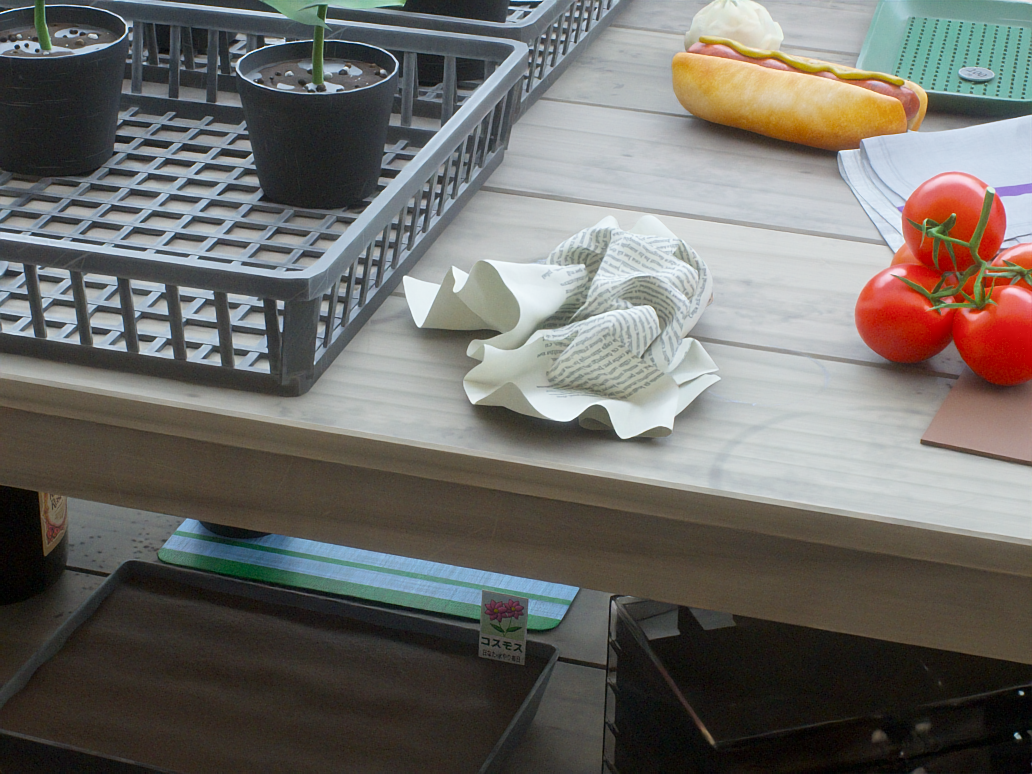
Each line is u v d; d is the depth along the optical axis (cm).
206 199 139.3
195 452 123.9
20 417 126.2
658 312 120.2
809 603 117.4
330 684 154.5
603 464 113.8
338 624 161.0
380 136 137.8
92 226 136.5
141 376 120.7
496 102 138.2
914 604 115.7
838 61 162.5
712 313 128.2
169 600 163.0
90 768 147.2
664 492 112.6
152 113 151.6
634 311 117.2
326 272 115.7
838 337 126.0
